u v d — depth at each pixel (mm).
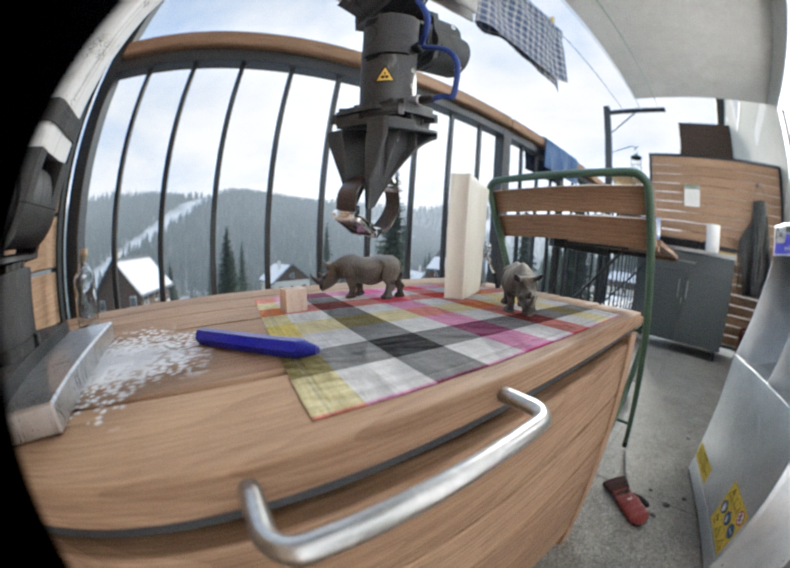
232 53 257
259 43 276
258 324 231
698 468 637
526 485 248
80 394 52
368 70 194
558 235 671
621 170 457
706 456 614
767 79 818
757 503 284
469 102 668
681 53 1192
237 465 71
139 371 103
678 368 1650
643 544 480
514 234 766
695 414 1063
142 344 140
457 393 145
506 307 340
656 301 2062
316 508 106
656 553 442
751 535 273
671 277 1942
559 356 215
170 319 214
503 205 733
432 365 175
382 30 168
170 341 157
